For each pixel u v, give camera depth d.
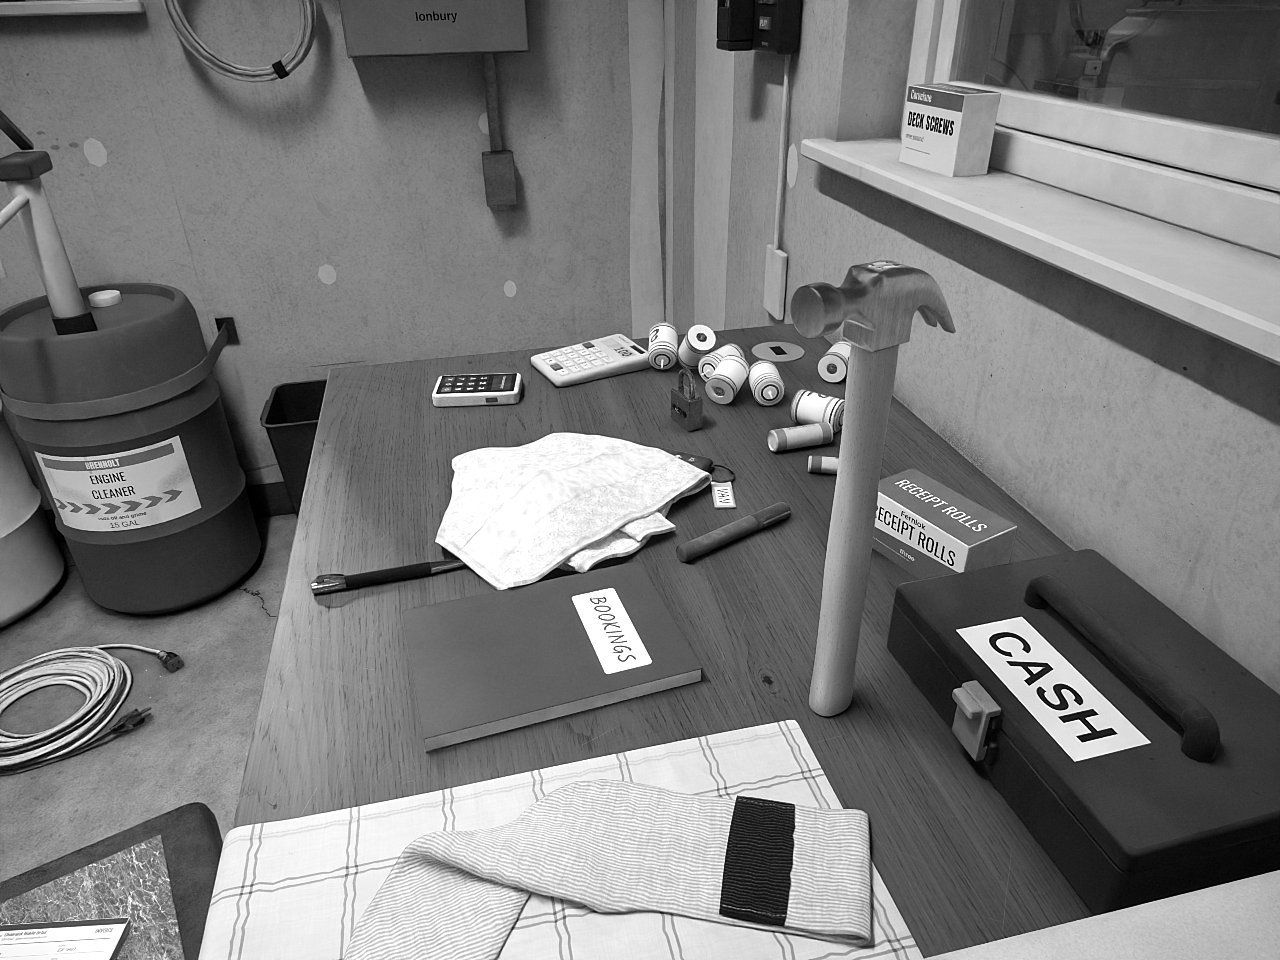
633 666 0.661
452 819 0.559
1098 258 0.693
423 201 2.006
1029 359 0.844
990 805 0.563
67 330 1.652
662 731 0.623
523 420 1.068
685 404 1.021
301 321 2.076
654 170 2.089
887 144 1.166
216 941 0.488
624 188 2.095
